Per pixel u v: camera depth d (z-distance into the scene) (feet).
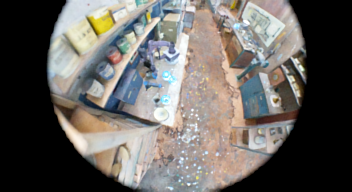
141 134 1.577
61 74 0.685
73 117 0.923
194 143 4.305
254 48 5.645
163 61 4.541
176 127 4.923
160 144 4.212
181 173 3.091
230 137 4.378
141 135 1.578
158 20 3.839
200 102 5.990
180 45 5.370
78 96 1.290
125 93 2.484
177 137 4.539
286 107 2.785
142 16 2.878
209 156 3.728
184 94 6.337
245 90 5.709
